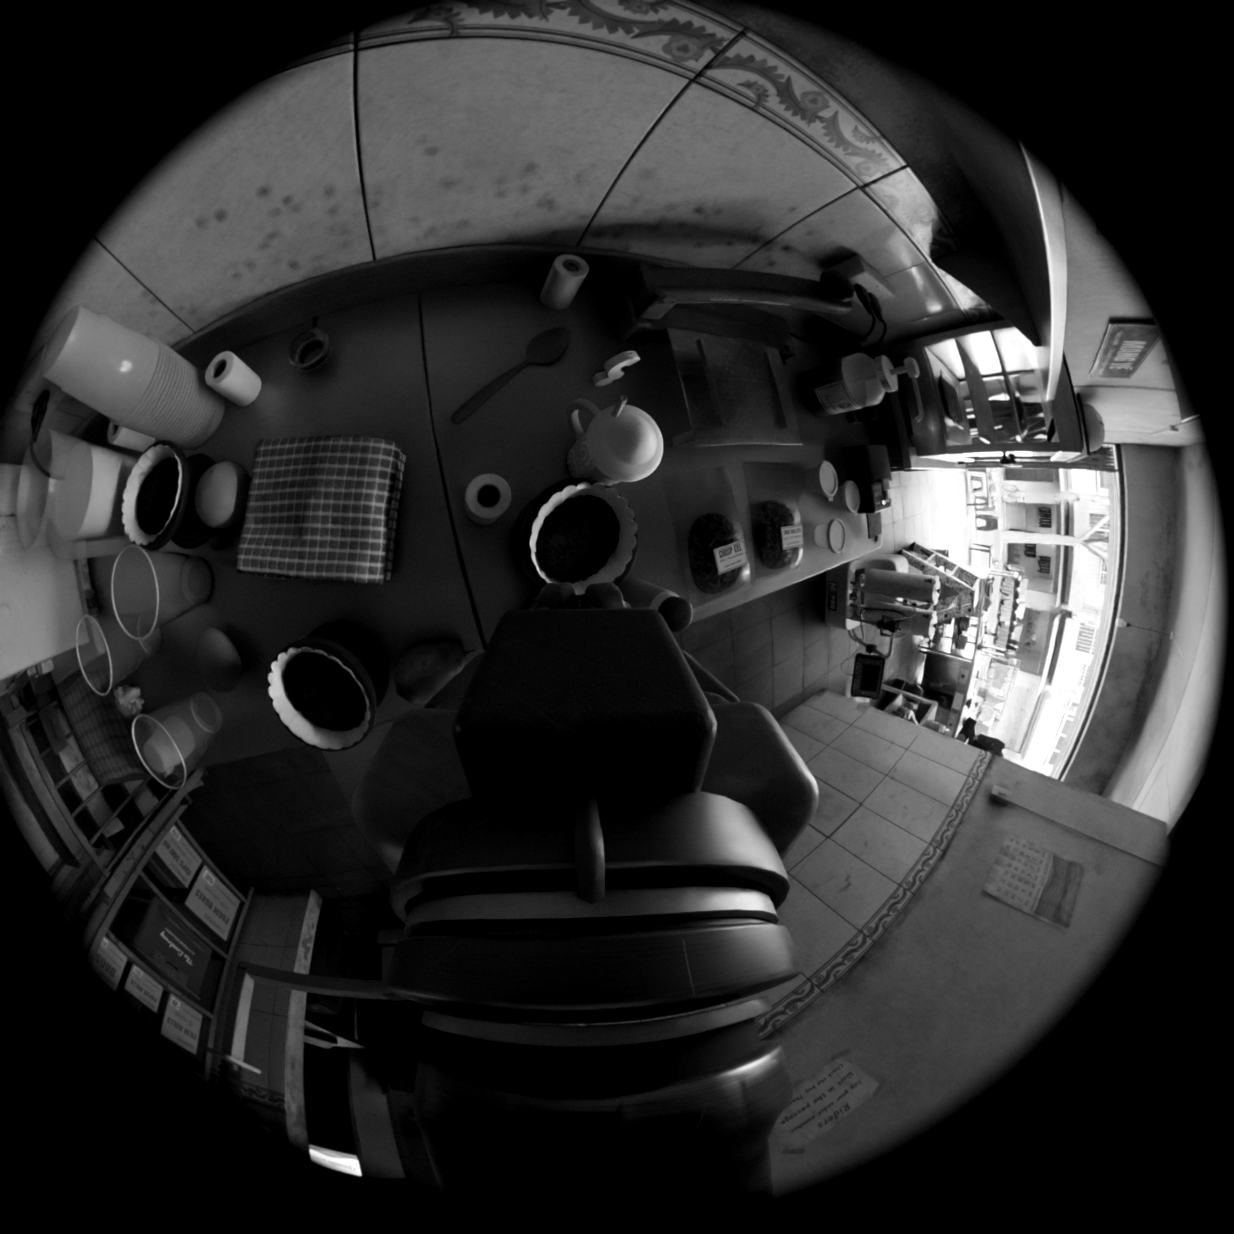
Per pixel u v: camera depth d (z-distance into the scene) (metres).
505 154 0.126
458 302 0.316
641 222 0.256
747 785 0.051
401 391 0.319
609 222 0.253
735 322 0.401
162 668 0.223
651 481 0.453
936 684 2.905
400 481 0.324
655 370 0.429
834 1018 0.356
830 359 0.575
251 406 0.242
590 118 0.094
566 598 0.157
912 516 2.476
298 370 0.259
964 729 1.849
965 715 2.589
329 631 0.326
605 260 0.319
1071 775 1.107
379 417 0.316
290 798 0.986
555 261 0.283
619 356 0.333
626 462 0.316
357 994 0.184
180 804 0.602
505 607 0.407
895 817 0.984
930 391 0.494
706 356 0.378
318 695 0.268
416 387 0.325
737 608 1.668
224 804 0.831
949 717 2.570
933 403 0.501
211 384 0.166
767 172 0.147
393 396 0.316
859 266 0.265
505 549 0.397
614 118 0.095
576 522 0.343
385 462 0.279
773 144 0.103
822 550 0.614
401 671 0.320
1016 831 0.524
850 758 1.433
